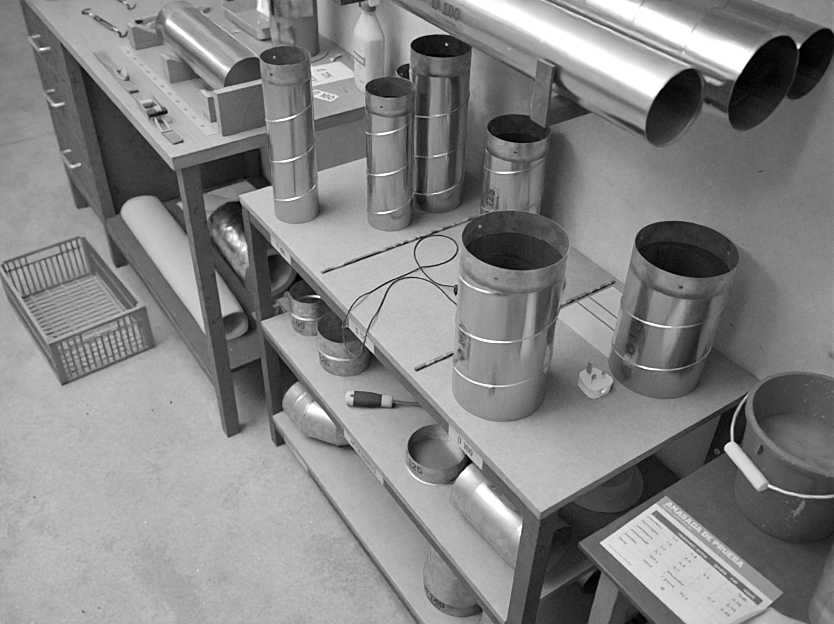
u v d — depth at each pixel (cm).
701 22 103.2
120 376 256.4
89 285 290.6
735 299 142.8
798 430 128.2
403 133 163.6
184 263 254.6
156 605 196.7
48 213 326.5
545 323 124.1
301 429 215.3
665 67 96.8
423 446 175.4
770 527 124.7
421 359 146.1
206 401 248.8
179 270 252.7
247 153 305.8
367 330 151.7
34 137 374.5
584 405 138.1
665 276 125.4
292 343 200.1
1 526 213.1
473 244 129.4
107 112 270.6
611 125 153.5
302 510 218.7
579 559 154.8
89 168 277.0
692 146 139.4
